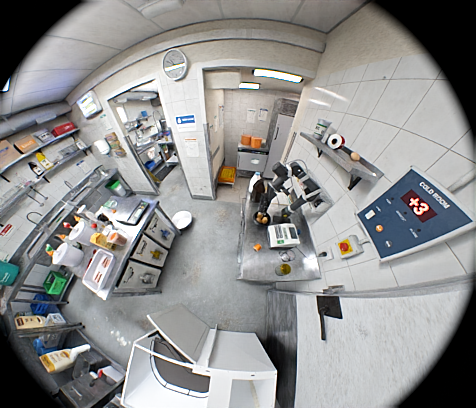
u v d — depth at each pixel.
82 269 0.519
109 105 0.782
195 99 0.870
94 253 0.622
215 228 1.867
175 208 2.140
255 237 0.819
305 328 0.441
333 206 0.552
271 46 0.415
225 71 0.678
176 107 0.936
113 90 0.648
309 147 0.808
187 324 0.747
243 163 2.433
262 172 2.573
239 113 2.013
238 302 1.164
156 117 2.962
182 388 0.324
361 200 0.357
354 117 0.326
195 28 0.326
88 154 1.330
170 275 1.338
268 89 1.506
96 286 0.463
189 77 0.682
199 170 1.707
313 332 0.373
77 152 1.010
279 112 1.465
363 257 0.311
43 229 0.660
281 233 0.716
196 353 0.454
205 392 0.322
